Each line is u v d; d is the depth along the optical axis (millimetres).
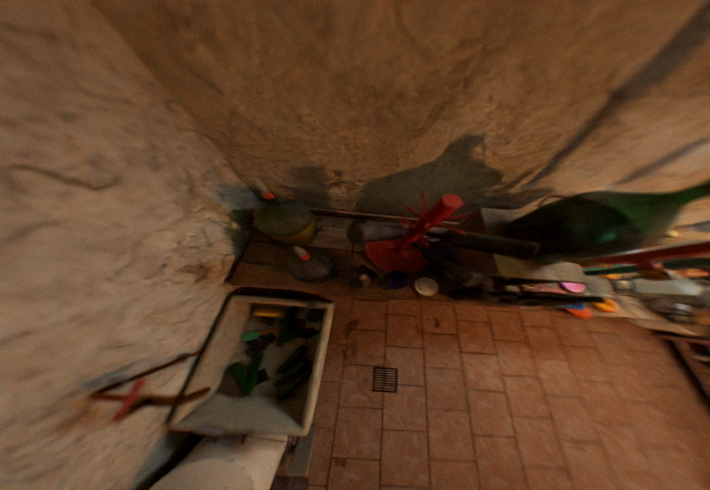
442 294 817
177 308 562
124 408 335
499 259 600
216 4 294
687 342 1601
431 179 667
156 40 346
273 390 779
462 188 712
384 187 738
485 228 668
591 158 522
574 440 1224
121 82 362
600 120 422
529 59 326
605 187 639
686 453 1237
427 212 528
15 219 276
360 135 512
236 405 681
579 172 578
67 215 325
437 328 1501
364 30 308
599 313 838
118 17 320
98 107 335
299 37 325
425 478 1073
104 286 384
